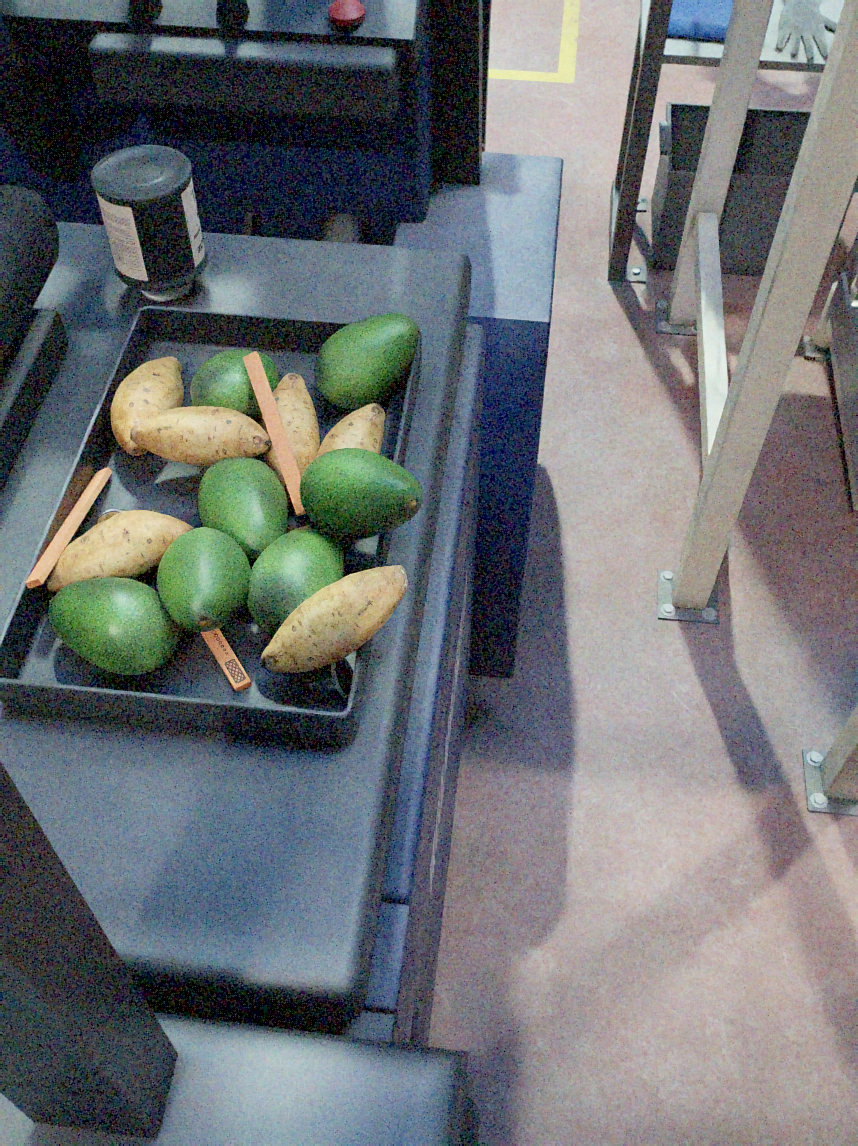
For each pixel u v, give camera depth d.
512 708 1.851
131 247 0.992
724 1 2.242
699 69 3.085
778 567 2.029
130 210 0.961
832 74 1.181
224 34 1.225
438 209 1.500
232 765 0.765
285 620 0.757
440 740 0.980
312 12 1.219
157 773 0.761
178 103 1.258
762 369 1.503
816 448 2.210
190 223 1.001
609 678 1.886
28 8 1.240
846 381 2.037
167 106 1.266
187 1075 0.616
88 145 1.444
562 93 3.011
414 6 1.215
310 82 1.219
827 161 1.248
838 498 2.130
